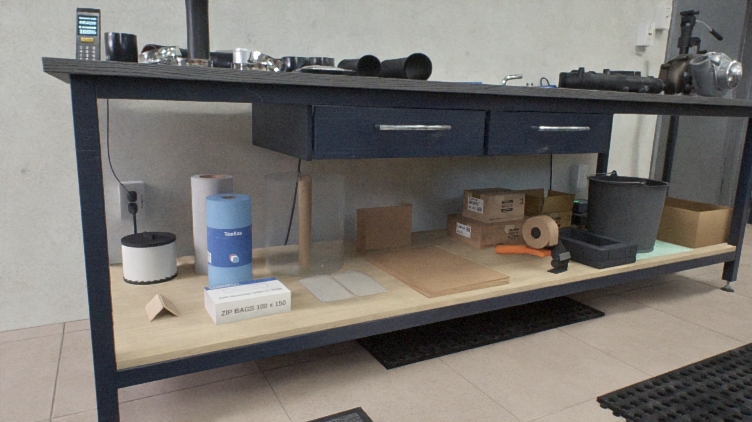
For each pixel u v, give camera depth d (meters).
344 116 1.171
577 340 1.647
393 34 2.044
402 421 1.195
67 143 1.585
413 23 2.078
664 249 2.024
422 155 1.292
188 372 1.105
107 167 1.649
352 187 2.083
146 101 1.667
